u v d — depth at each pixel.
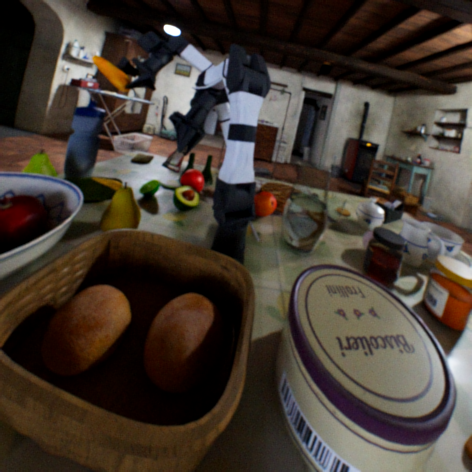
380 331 0.182
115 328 0.174
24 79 2.631
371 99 4.755
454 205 2.809
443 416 0.115
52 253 0.267
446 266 0.309
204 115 0.594
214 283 0.267
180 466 0.105
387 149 4.653
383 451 0.108
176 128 0.547
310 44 3.104
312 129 6.607
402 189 3.795
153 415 0.136
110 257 0.262
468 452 0.140
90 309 0.173
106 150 2.704
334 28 2.372
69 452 0.102
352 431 0.116
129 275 0.266
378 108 4.761
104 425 0.094
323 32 2.607
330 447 0.121
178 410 0.144
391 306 0.216
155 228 0.391
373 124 4.752
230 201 0.355
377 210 0.586
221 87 0.591
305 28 2.609
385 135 4.766
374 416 0.113
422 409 0.119
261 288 0.306
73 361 0.143
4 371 0.100
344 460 0.115
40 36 2.650
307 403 0.140
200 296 0.223
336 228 0.561
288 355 0.173
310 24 2.473
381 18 2.005
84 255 0.231
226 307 0.254
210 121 6.376
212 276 0.270
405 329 0.187
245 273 0.249
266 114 4.698
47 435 0.103
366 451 0.111
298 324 0.175
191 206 0.463
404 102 4.424
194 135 0.586
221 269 0.269
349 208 0.736
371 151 4.066
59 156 2.113
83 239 0.311
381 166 4.439
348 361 0.150
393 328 0.187
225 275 0.266
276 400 0.169
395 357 0.157
